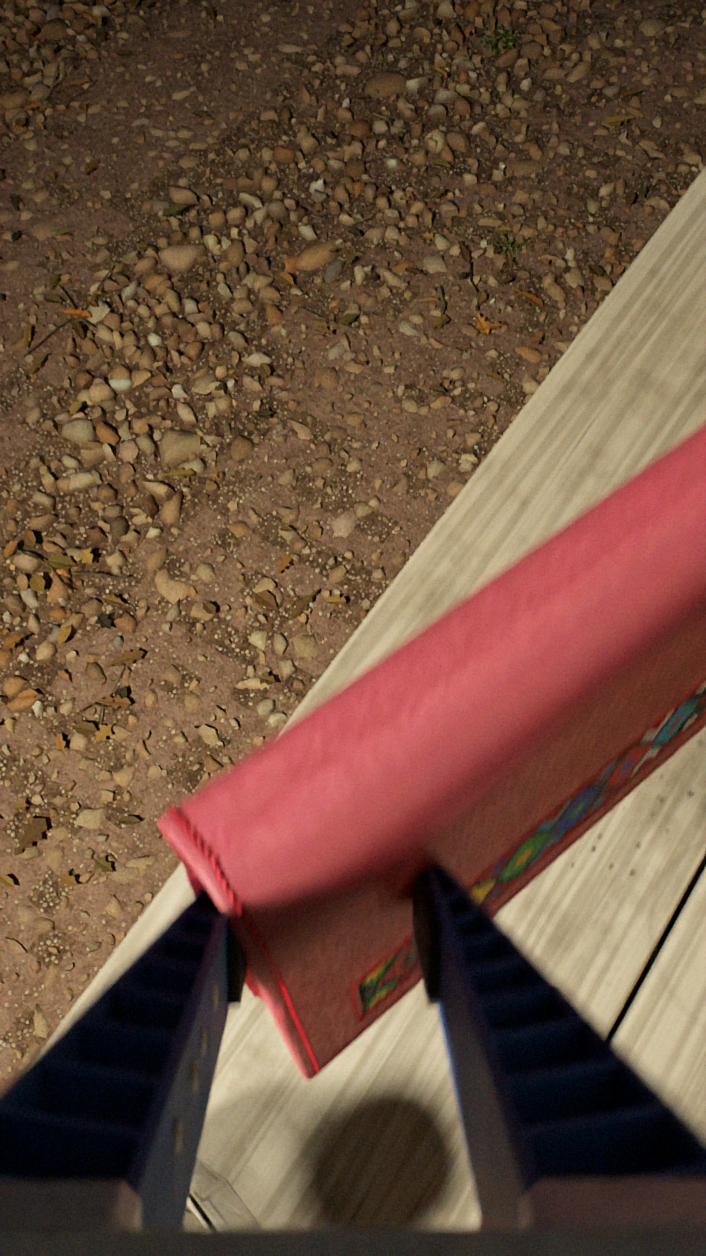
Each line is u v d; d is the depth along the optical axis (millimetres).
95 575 1571
